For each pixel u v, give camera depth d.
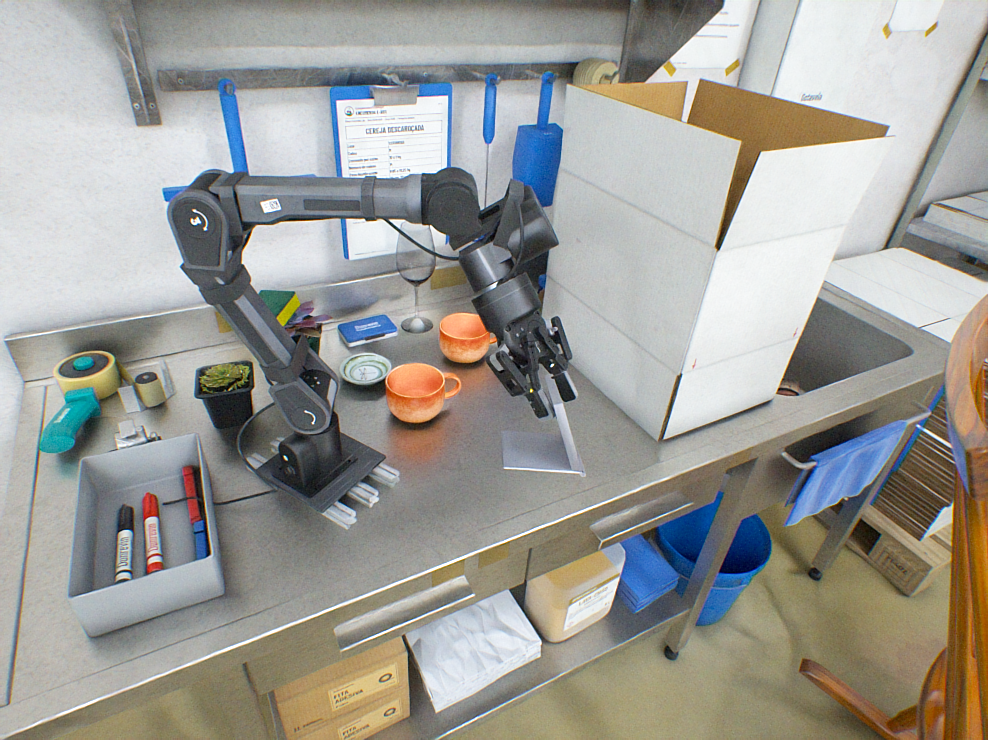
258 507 0.864
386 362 1.144
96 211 1.004
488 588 0.951
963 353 0.813
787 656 1.568
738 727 1.415
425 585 0.799
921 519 1.706
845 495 1.337
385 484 0.910
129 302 1.105
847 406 1.136
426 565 0.793
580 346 1.167
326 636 0.822
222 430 0.993
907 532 1.750
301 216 0.666
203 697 1.405
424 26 1.086
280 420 1.021
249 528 0.832
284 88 1.035
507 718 1.403
